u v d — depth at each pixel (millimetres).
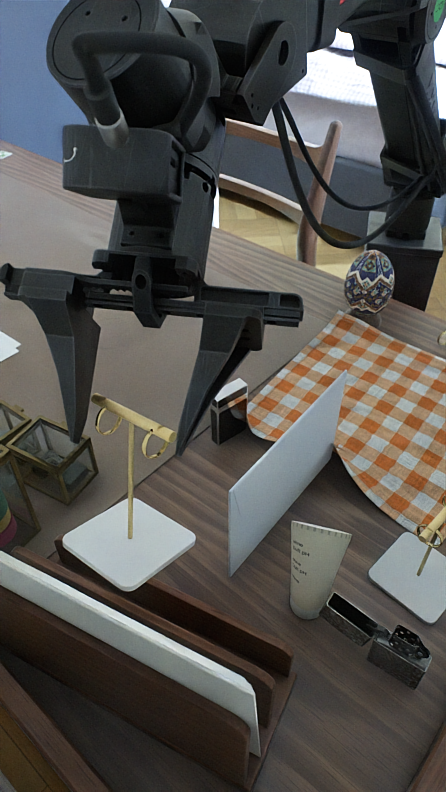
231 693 260
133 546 345
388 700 400
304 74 376
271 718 383
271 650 386
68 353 310
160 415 603
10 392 631
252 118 336
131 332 709
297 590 420
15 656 424
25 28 1886
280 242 2404
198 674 264
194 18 296
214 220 2071
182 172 268
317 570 400
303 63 370
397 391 629
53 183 1041
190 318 730
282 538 496
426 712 395
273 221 2543
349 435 581
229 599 455
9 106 1954
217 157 335
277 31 322
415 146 666
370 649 407
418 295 840
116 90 266
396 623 440
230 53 322
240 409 562
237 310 289
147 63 262
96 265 308
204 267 327
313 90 2088
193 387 302
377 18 482
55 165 1102
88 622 299
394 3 481
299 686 407
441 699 401
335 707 397
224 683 252
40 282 308
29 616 339
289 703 399
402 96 588
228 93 324
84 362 326
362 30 514
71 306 307
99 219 931
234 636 399
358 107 2090
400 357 671
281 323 318
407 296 845
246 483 406
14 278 332
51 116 2098
